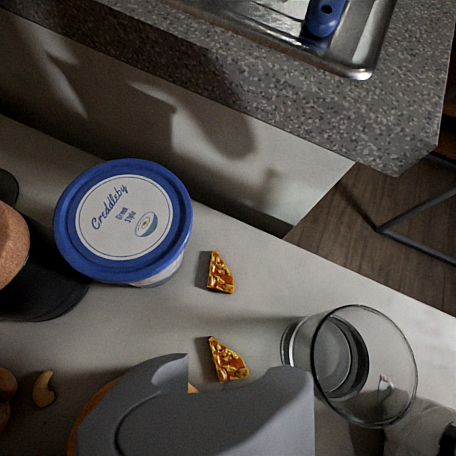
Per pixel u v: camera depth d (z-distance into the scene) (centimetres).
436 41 20.6
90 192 18.8
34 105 33.2
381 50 19.3
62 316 25.5
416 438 21.0
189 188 35.6
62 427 22.5
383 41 19.5
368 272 111.6
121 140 31.9
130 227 18.2
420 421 21.7
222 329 26.9
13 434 21.9
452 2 23.0
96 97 26.5
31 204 29.2
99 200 18.7
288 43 17.7
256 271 29.6
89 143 36.2
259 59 17.4
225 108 20.9
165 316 26.7
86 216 18.1
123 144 32.6
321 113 17.9
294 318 28.2
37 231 19.1
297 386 12.8
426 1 22.6
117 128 29.9
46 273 19.7
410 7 21.9
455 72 127.7
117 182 19.4
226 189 31.9
